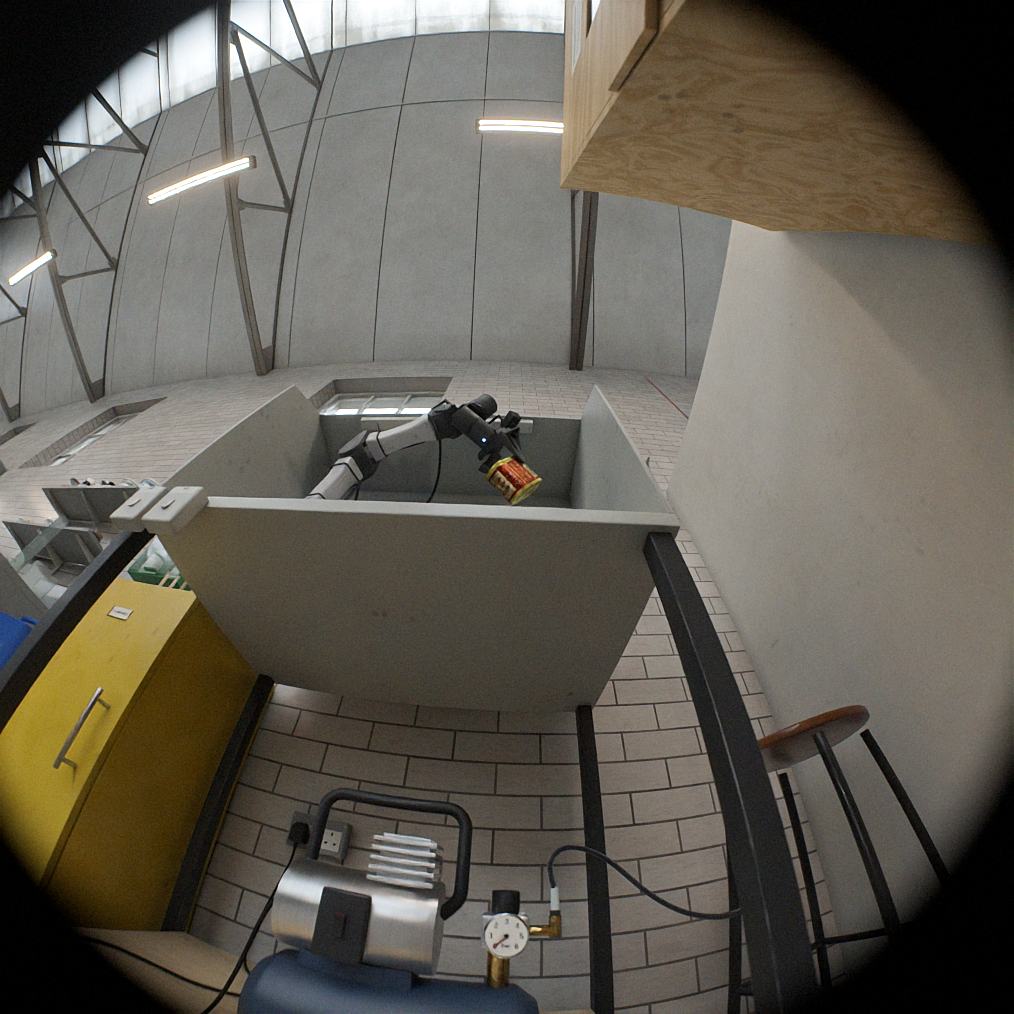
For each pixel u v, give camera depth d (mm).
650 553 472
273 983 166
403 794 773
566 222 3689
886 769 388
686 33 147
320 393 3268
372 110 3390
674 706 958
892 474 560
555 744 889
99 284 3852
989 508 328
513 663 709
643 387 3435
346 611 630
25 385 4183
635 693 1001
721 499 1328
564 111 660
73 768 339
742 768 234
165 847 448
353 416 1173
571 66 514
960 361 358
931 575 451
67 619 326
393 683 799
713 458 1390
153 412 3135
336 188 3649
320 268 3866
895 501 553
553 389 3208
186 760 575
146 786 453
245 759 779
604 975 370
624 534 488
